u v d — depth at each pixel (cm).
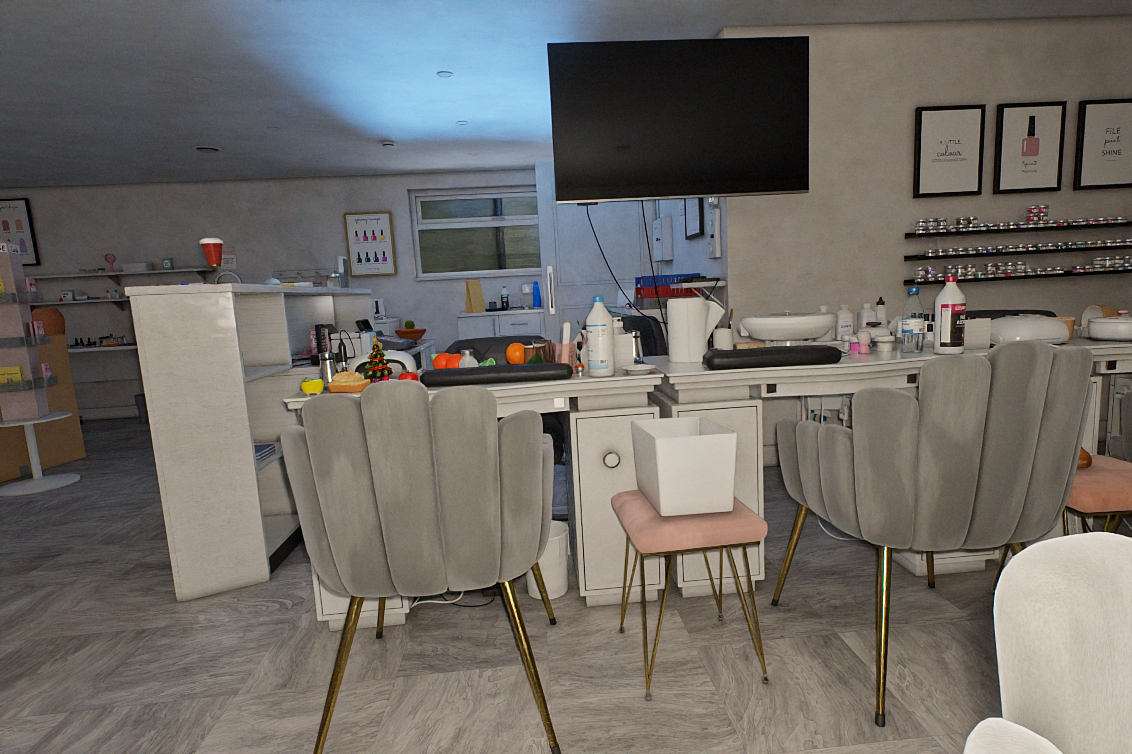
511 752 137.9
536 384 180.8
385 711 154.1
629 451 189.9
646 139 287.7
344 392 184.2
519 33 300.7
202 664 179.3
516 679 163.8
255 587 226.9
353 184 611.9
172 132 434.3
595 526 192.3
